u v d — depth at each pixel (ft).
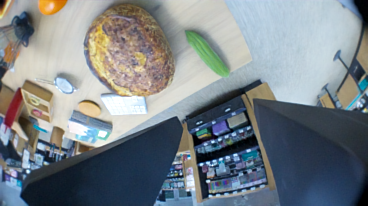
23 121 1.290
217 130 5.365
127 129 2.022
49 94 1.013
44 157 9.244
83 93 1.165
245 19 2.703
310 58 3.669
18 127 0.827
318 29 2.271
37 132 6.338
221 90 5.397
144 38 0.577
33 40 0.474
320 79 5.051
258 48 3.551
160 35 0.650
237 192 4.427
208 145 5.543
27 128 1.347
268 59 3.955
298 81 5.186
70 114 1.464
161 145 0.187
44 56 0.651
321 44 2.822
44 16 0.386
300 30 2.618
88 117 1.553
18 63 0.526
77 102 1.272
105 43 0.537
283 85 5.429
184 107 6.246
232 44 0.901
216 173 5.521
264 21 2.667
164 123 0.201
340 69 3.929
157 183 0.166
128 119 1.742
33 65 0.656
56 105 1.239
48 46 0.599
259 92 4.739
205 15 0.695
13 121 0.622
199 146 5.743
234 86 5.235
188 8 0.650
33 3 0.237
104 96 1.214
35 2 0.244
